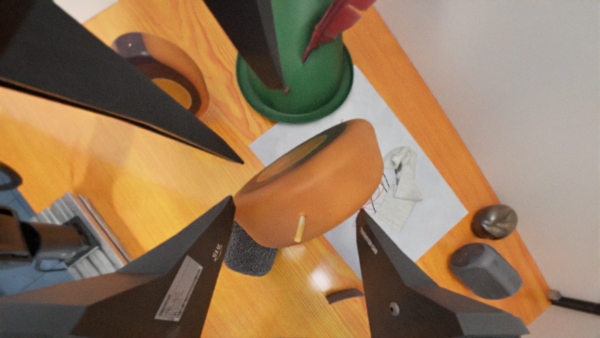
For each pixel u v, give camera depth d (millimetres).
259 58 72
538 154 297
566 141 261
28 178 320
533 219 362
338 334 377
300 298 369
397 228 378
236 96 347
